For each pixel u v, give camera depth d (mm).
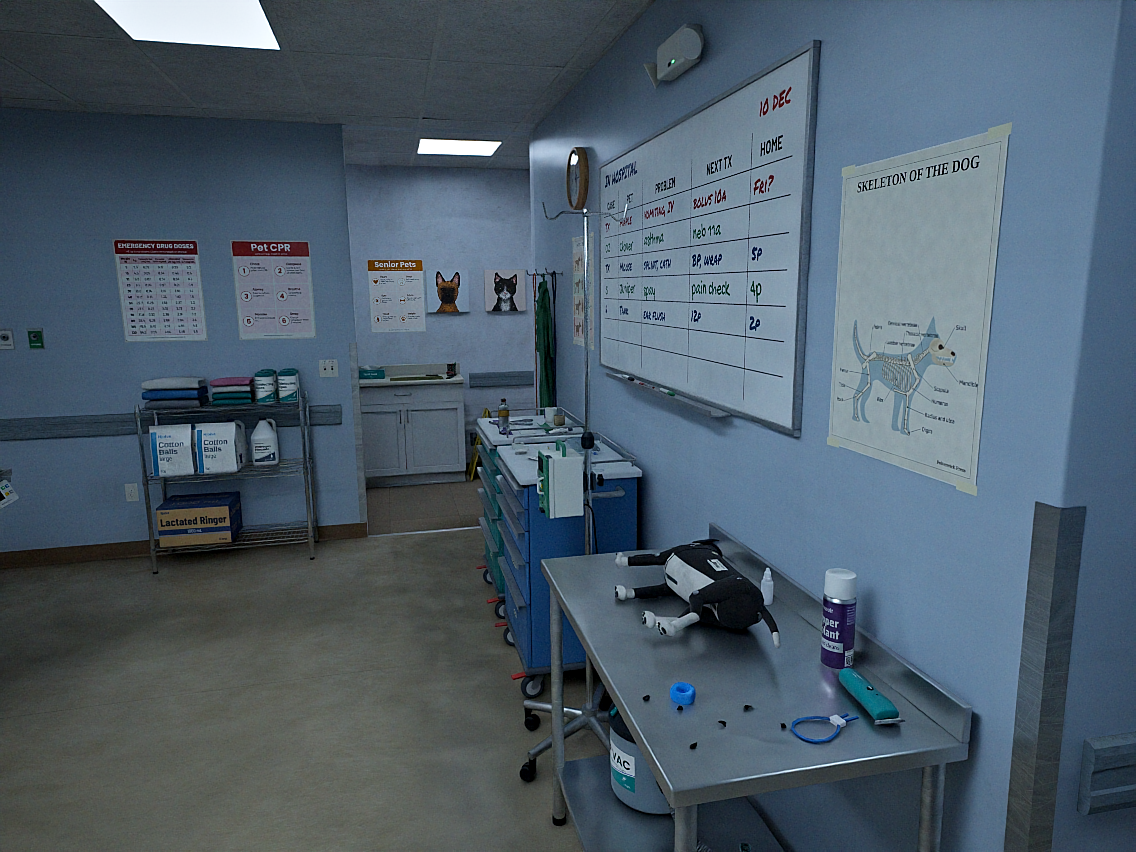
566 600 1993
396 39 3144
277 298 4823
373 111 4407
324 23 2955
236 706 3124
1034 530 1235
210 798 2570
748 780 1276
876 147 1573
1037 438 1220
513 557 3076
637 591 1981
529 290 6790
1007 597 1299
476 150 5659
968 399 1356
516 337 6836
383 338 6573
